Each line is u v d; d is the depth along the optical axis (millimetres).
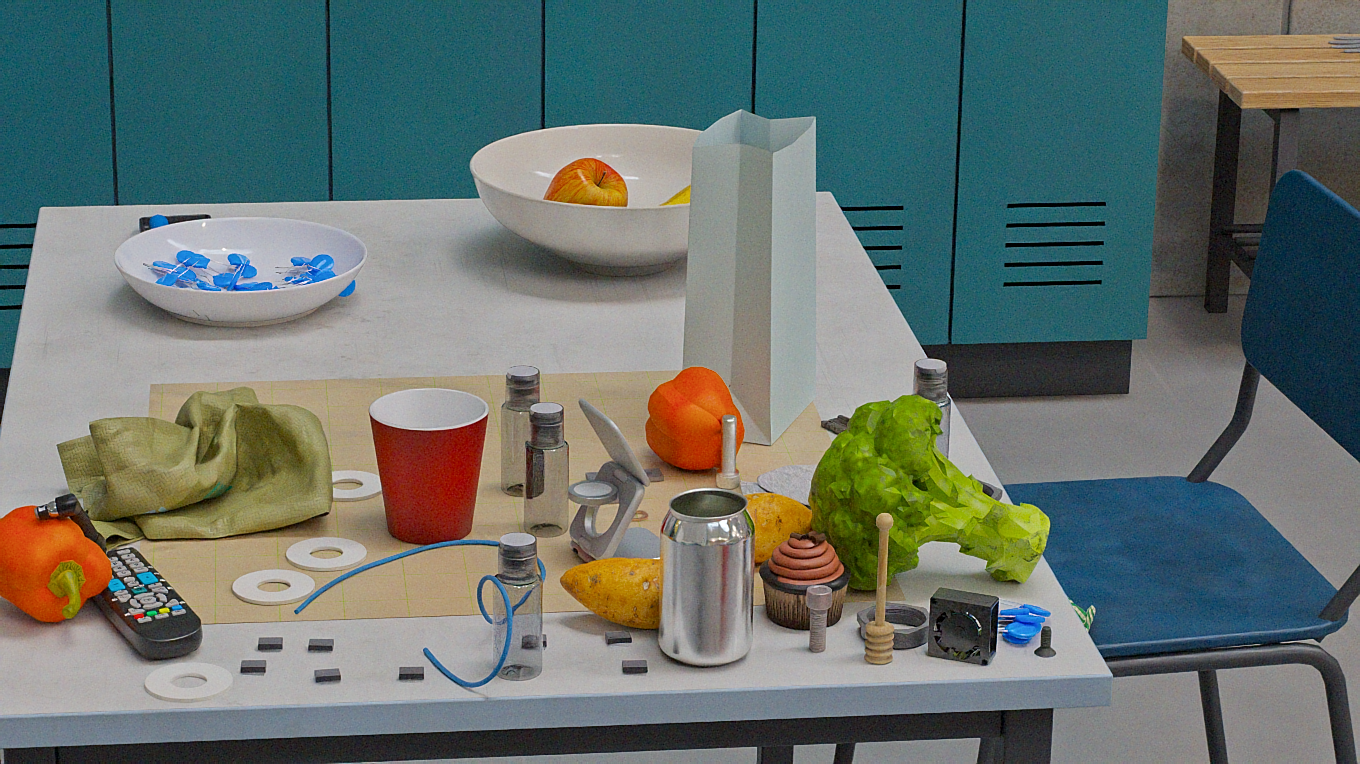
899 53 4875
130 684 2348
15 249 4809
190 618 2397
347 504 2668
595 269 3232
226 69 4761
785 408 2835
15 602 2422
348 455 2769
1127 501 3472
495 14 4783
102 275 3207
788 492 2685
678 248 3163
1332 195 3318
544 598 2499
